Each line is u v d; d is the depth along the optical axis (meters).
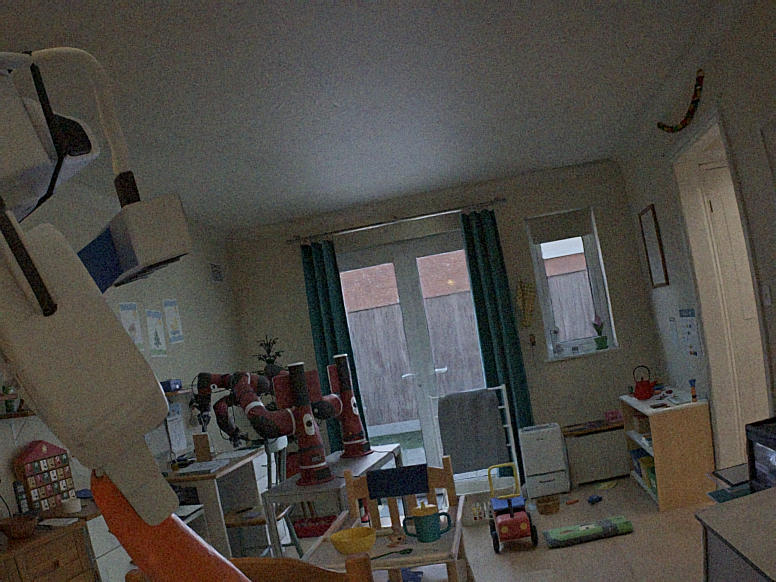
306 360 5.417
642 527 3.488
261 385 3.661
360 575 0.905
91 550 2.363
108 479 0.256
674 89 3.290
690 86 3.076
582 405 5.059
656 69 3.066
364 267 5.497
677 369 4.390
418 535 1.734
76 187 3.334
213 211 4.623
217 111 2.796
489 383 5.006
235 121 2.964
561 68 2.937
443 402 4.772
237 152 3.422
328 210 5.303
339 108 3.053
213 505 3.411
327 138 3.473
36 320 0.177
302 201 4.830
